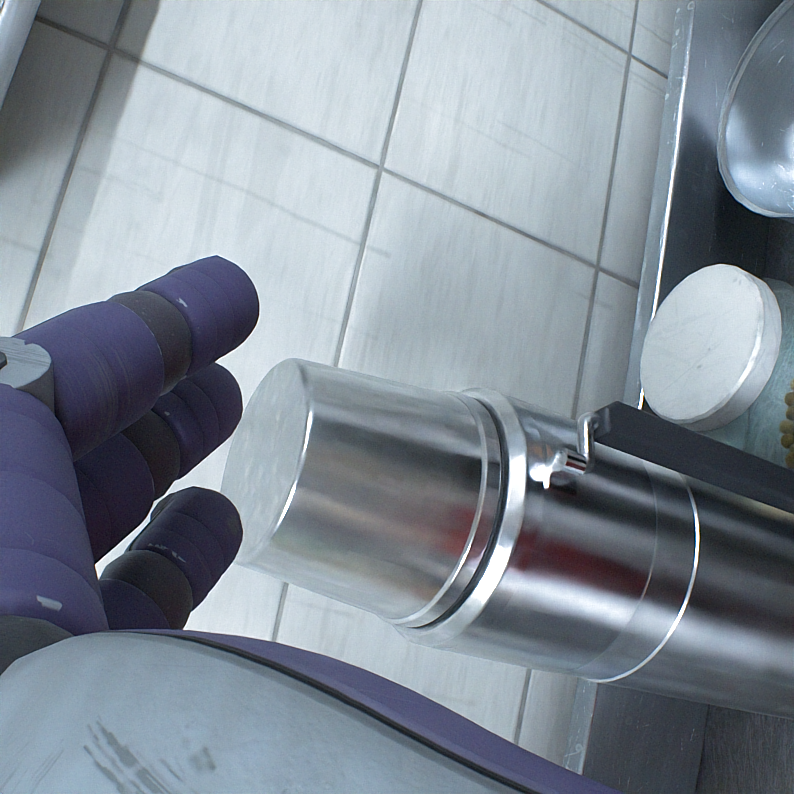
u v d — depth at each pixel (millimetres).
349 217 516
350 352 507
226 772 50
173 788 50
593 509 350
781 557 397
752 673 399
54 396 111
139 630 63
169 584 150
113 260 453
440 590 339
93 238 450
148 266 461
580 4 615
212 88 487
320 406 321
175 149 474
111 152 458
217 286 143
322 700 54
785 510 406
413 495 326
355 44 530
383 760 51
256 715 53
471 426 348
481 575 336
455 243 547
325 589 340
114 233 455
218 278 145
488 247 557
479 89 567
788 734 509
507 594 338
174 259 468
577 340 581
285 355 490
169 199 470
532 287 569
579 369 580
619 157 615
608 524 352
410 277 530
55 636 69
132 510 139
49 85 447
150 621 143
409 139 540
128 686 56
